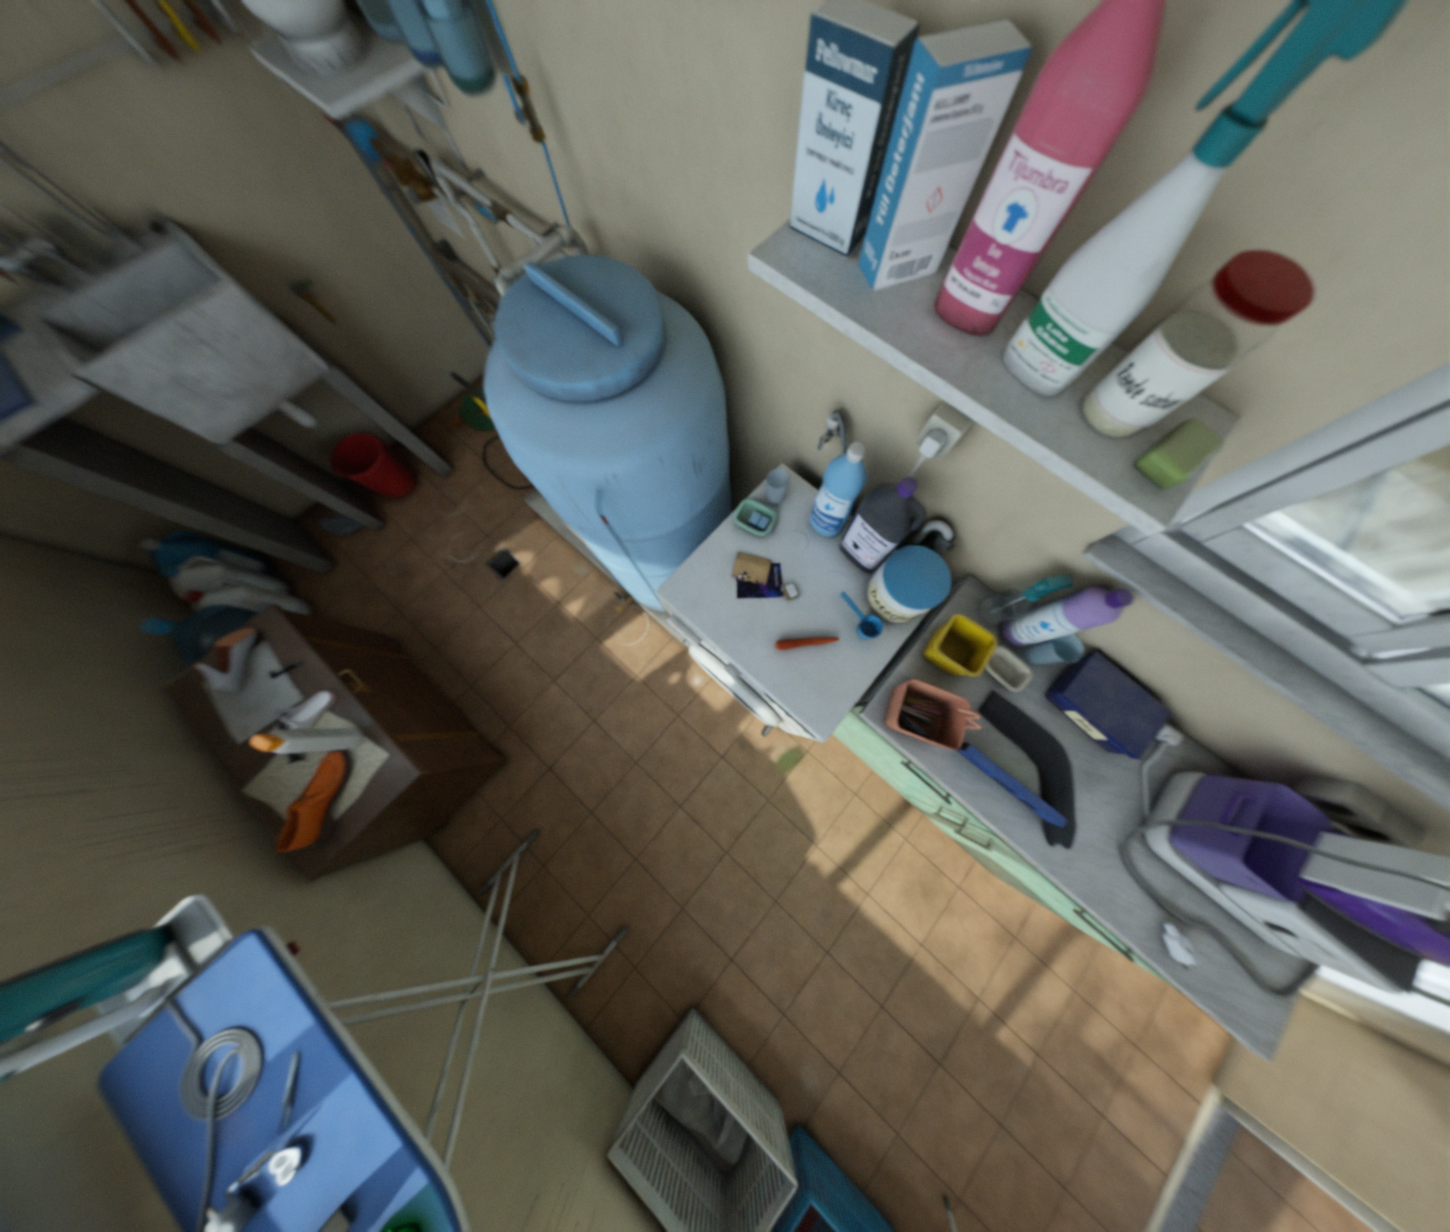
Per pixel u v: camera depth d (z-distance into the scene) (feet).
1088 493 1.345
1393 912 1.739
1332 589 1.671
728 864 4.958
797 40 1.424
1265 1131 4.053
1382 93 0.859
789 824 5.079
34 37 2.928
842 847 5.017
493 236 4.045
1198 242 1.163
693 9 1.561
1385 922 1.783
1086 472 1.309
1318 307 1.108
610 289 2.216
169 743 3.763
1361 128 0.899
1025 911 4.855
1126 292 1.063
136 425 4.408
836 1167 4.201
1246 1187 4.224
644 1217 3.506
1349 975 1.993
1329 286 1.072
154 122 3.442
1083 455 1.326
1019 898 4.890
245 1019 2.153
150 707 3.896
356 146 4.183
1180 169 0.899
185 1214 1.954
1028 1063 4.477
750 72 1.587
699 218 2.246
